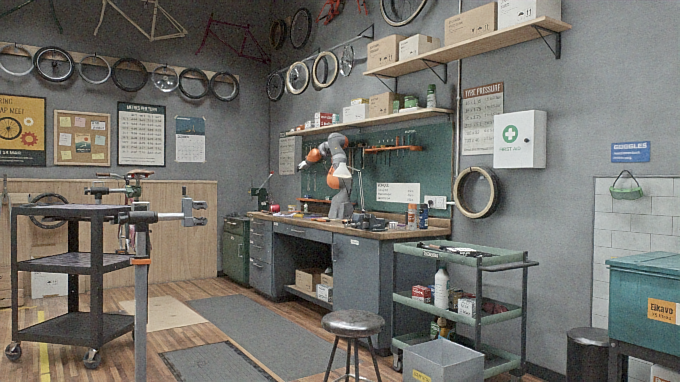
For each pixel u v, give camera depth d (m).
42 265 3.088
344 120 4.477
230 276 5.883
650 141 2.463
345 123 4.432
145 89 5.484
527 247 3.079
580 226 2.781
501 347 3.250
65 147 5.032
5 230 4.754
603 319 2.664
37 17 4.870
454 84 3.608
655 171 2.443
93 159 5.186
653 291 1.897
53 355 3.274
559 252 2.892
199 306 4.591
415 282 3.463
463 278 3.536
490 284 3.328
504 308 2.761
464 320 2.576
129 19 5.277
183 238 5.764
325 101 5.185
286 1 5.971
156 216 2.511
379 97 4.031
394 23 4.044
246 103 6.191
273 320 4.163
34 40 4.861
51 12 4.939
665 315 1.860
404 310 3.408
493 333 3.306
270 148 6.372
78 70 5.045
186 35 5.733
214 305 4.635
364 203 4.542
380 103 4.019
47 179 4.943
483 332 3.379
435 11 3.775
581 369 2.328
